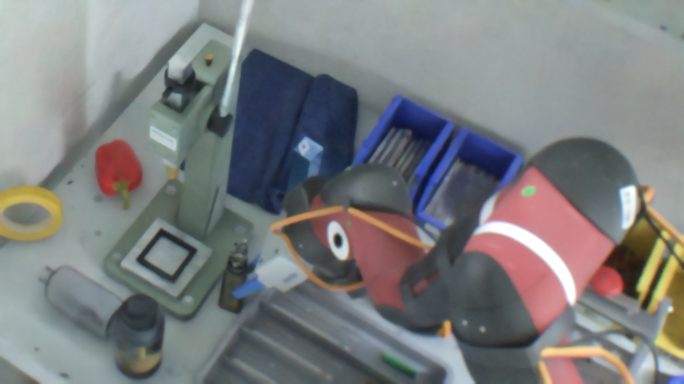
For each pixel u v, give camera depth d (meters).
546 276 1.099
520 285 1.093
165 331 1.824
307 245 1.649
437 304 1.421
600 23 1.809
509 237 1.119
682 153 1.856
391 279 1.522
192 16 2.297
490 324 1.097
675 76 1.786
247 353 1.799
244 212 1.978
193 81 1.605
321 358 1.798
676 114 1.822
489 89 2.005
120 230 1.945
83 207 1.973
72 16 1.869
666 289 1.903
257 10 2.216
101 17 1.959
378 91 2.155
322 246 1.633
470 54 1.986
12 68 1.772
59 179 2.077
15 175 1.924
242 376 1.768
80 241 1.928
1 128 1.819
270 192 1.974
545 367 1.090
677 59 1.768
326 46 2.166
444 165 1.963
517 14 1.887
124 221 1.957
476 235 1.148
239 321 1.806
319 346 1.812
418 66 2.067
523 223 1.128
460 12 1.949
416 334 1.821
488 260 1.104
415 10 2.001
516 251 1.107
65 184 2.003
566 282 1.108
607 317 1.644
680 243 1.162
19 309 1.840
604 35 1.817
